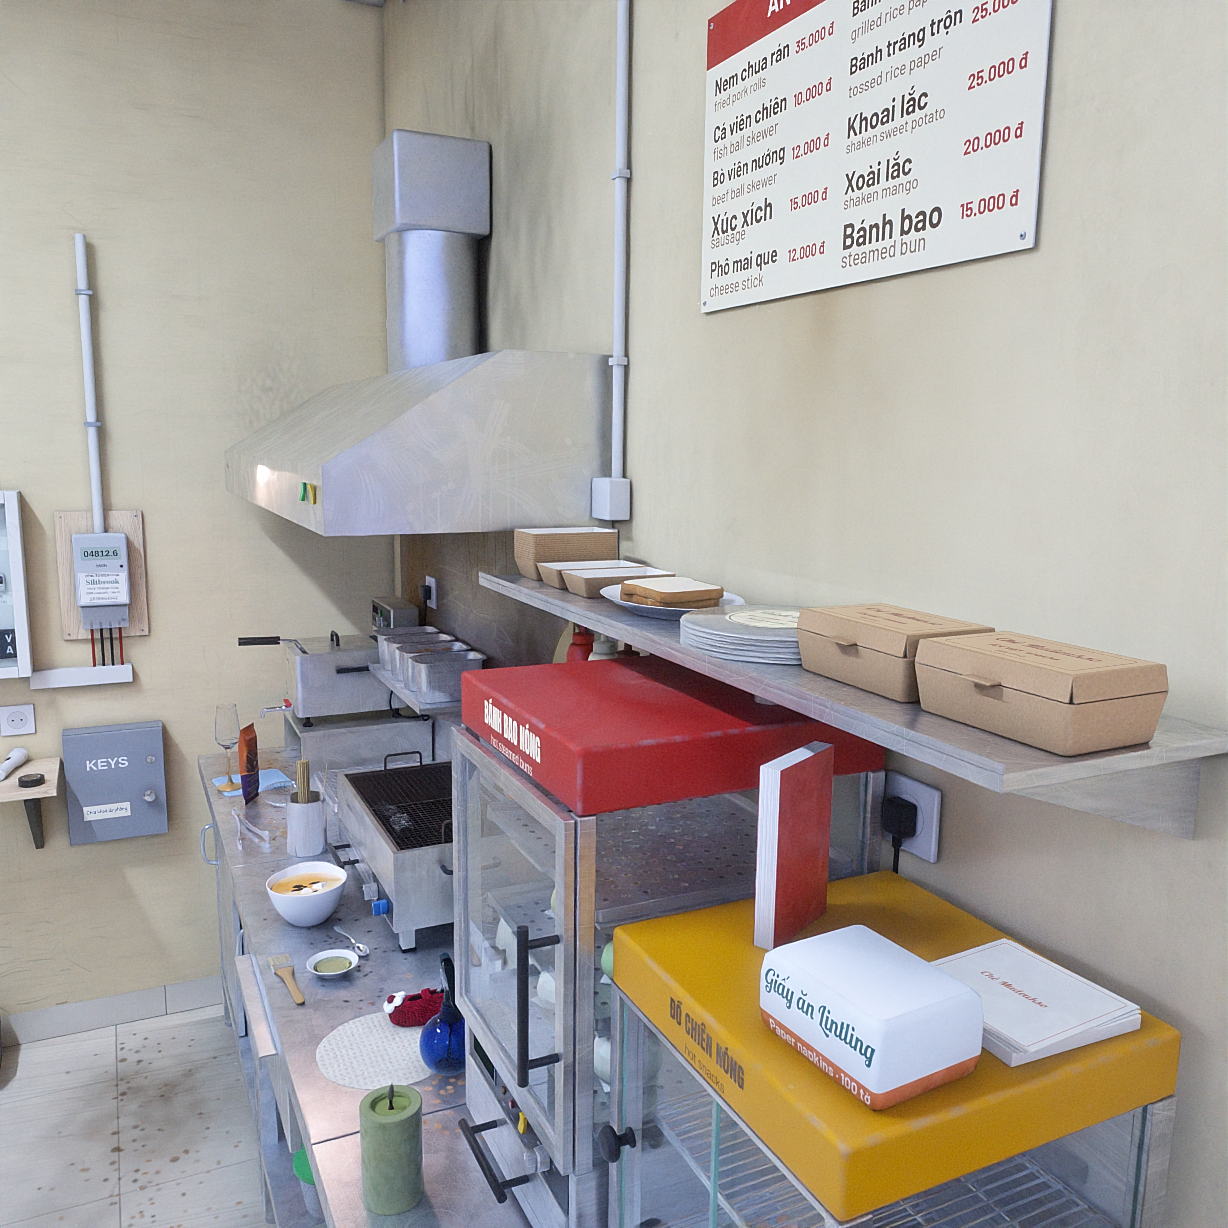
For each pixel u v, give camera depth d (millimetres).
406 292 2312
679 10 1557
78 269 2806
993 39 1015
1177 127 858
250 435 2955
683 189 1578
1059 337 977
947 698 864
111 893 3121
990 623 1076
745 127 1406
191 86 2889
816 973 812
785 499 1389
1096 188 931
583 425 1808
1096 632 960
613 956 1042
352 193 3116
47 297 2818
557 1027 1071
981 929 1042
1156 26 869
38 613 2924
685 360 1603
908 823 1165
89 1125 2719
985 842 1100
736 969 958
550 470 1795
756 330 1426
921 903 1100
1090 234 940
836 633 990
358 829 2115
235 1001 2812
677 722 1115
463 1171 1340
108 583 2922
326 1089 1505
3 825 2967
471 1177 1329
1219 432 842
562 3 1930
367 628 3336
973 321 1072
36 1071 2948
